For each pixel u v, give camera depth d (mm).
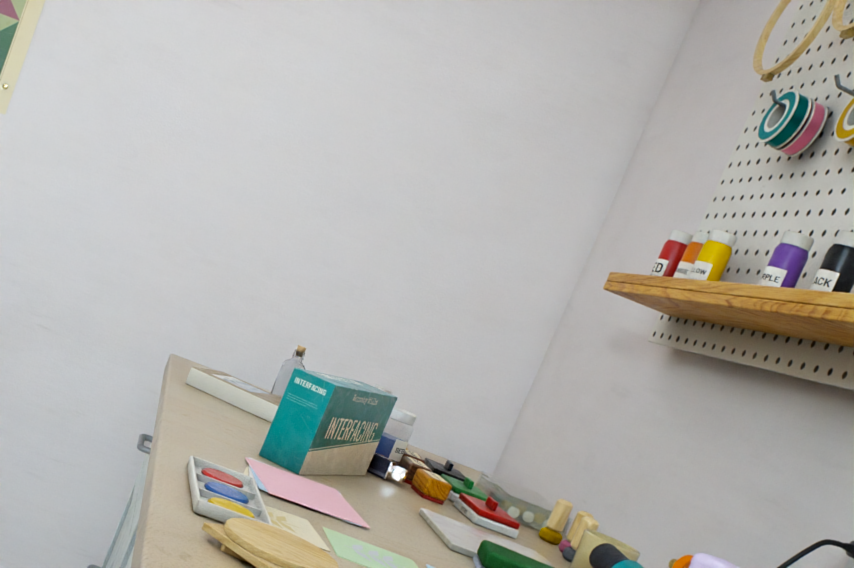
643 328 1666
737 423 1315
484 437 2049
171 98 1956
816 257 1216
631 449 1554
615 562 1185
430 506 1390
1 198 1975
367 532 1082
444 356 2027
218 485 982
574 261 2007
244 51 1947
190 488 960
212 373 1648
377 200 1986
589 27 1951
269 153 1972
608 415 1669
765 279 1186
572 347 1913
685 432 1426
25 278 1995
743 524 1226
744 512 1232
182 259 1995
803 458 1166
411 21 1945
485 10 1944
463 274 2007
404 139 1973
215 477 1013
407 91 1961
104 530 2061
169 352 2018
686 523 1341
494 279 2009
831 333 1049
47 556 2066
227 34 1943
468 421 2044
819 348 1147
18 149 1964
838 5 1297
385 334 2020
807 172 1303
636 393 1606
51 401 2026
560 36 1953
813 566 1085
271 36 1945
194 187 1978
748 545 1202
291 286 2005
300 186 1981
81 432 2035
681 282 1273
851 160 1222
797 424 1199
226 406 1567
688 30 1948
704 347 1383
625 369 1673
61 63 1945
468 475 1873
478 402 2040
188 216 1985
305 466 1252
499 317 2019
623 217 1912
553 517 1472
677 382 1498
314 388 1244
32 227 1983
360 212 1989
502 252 2003
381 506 1254
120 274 1997
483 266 2006
